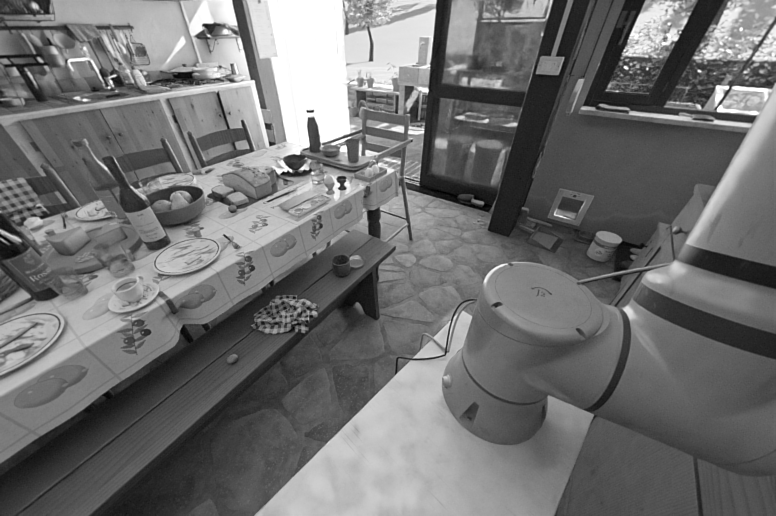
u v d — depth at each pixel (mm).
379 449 515
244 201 1228
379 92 5236
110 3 2448
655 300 357
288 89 3313
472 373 491
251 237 1041
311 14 2674
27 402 636
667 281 350
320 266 1404
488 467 494
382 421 552
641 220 2193
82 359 692
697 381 323
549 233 2414
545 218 2589
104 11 2438
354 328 1682
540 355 378
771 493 382
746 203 302
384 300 1852
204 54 3115
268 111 3255
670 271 362
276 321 1092
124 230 1044
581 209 2375
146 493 1090
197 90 2601
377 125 5130
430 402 579
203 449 1204
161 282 860
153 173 2549
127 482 743
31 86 2089
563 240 2357
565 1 1518
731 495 432
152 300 803
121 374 773
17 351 670
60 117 1995
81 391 710
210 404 892
